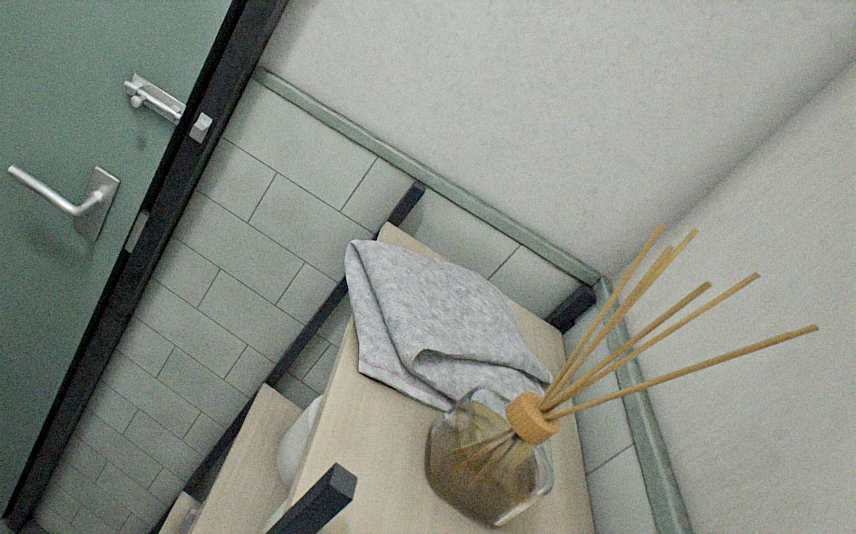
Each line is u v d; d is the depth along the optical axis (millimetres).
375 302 552
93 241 899
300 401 922
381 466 426
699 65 571
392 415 470
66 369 1053
